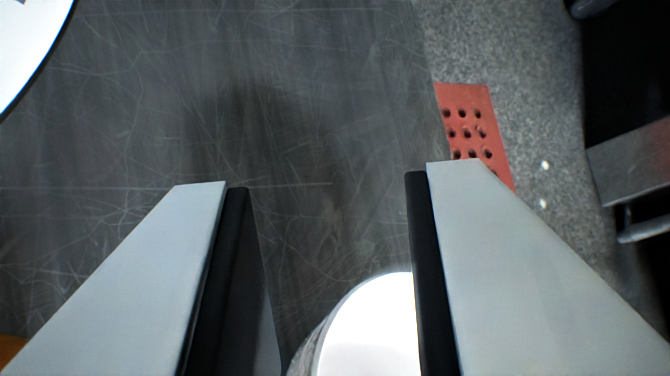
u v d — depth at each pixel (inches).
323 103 16.91
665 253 81.87
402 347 14.90
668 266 81.51
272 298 14.88
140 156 14.22
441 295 2.37
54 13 12.99
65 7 13.12
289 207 15.67
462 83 72.16
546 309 2.20
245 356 2.67
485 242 2.50
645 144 74.36
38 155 13.21
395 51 18.55
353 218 16.47
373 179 17.07
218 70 15.67
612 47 87.41
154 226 2.79
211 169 14.95
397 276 13.33
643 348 2.03
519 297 2.25
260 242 15.08
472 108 71.70
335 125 16.92
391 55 18.44
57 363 2.21
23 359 2.24
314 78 16.97
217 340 2.32
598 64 84.98
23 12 12.70
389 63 18.33
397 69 18.42
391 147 17.62
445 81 70.98
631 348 2.03
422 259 2.53
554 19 82.90
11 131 13.08
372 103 17.68
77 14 14.34
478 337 2.13
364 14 18.34
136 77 14.63
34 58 12.58
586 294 2.23
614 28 88.73
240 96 15.78
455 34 73.56
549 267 2.35
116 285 2.51
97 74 14.22
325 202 16.19
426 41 71.11
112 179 13.81
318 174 16.30
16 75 12.34
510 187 71.39
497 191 2.75
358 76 17.68
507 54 76.94
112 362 2.19
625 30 89.87
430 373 2.12
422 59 18.98
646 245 80.47
